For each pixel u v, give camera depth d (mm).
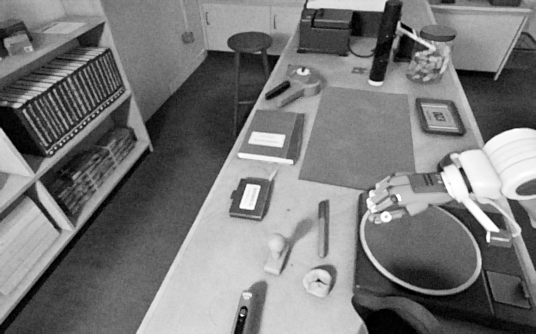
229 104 2741
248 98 2805
